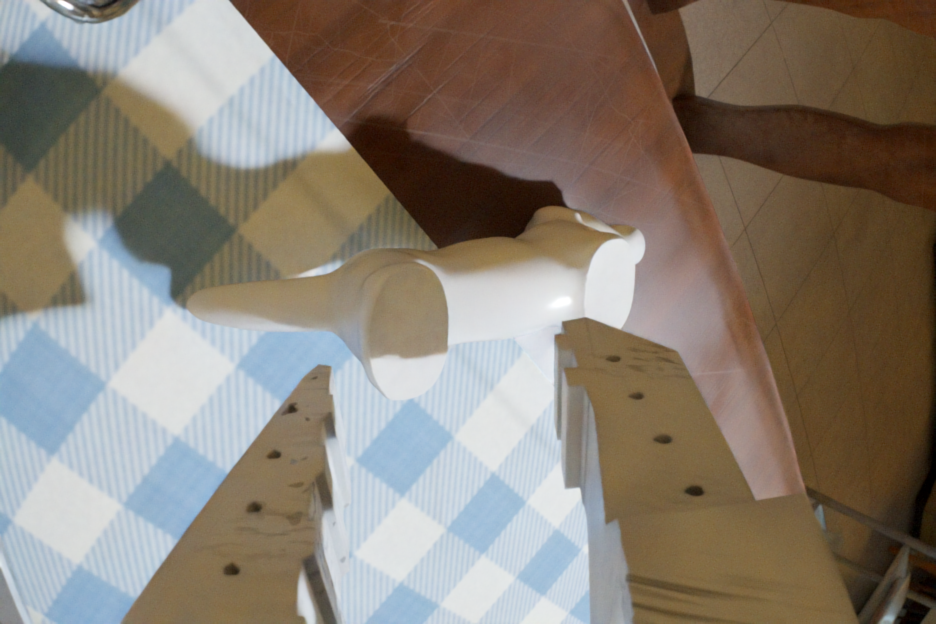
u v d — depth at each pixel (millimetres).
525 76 158
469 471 182
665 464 79
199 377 133
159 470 133
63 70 102
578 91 168
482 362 174
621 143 181
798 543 54
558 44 161
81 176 110
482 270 127
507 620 210
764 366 257
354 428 158
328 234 142
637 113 182
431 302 116
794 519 56
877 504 2920
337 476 99
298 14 125
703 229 211
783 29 1460
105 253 116
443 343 119
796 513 57
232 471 85
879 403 2460
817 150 541
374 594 175
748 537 55
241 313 124
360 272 119
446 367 168
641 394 93
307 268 141
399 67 140
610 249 135
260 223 133
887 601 1641
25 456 115
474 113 153
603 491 76
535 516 202
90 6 87
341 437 103
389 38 137
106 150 111
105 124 110
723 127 599
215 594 66
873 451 2594
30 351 112
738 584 51
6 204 102
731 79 1386
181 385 132
